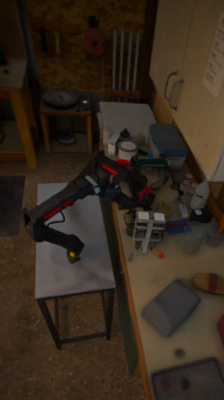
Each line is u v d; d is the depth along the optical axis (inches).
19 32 98.10
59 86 119.27
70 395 63.88
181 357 41.11
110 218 77.33
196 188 60.47
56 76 115.95
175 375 39.15
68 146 128.69
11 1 91.58
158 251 54.10
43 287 46.78
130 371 60.64
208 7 36.40
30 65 112.89
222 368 40.91
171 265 52.29
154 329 43.42
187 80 44.58
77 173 118.86
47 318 53.04
